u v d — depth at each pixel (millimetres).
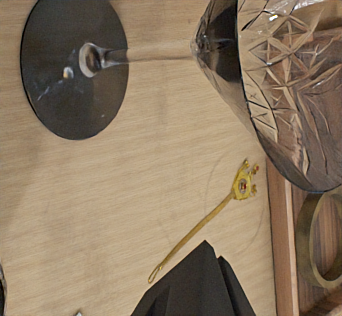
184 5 464
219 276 74
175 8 458
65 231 397
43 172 388
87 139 409
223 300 70
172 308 69
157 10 447
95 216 412
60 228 395
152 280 441
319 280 536
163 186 449
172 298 72
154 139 444
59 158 395
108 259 418
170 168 453
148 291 82
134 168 433
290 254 506
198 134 471
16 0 377
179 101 459
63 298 395
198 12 473
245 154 503
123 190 426
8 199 372
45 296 387
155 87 445
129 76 431
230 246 492
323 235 564
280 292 518
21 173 378
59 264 394
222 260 80
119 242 424
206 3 478
